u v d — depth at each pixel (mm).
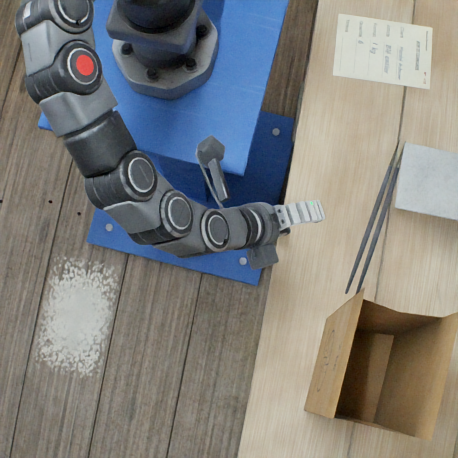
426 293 1085
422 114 1139
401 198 997
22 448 1893
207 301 1967
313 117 1138
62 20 647
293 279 1090
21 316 1962
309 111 1140
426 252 1097
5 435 1899
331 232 1103
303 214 873
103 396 1921
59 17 645
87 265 1989
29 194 2027
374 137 1131
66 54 648
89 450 1897
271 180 2016
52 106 670
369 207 1110
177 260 1976
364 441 1044
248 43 1252
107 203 707
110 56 1250
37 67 660
